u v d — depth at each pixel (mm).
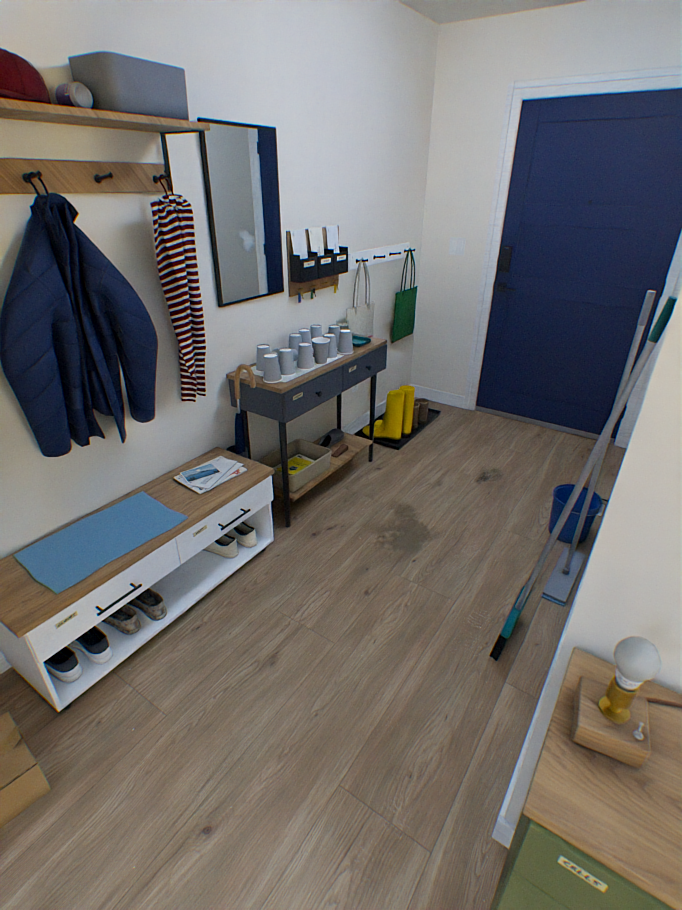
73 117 1324
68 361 1568
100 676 1730
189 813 1410
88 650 1748
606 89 2687
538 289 3296
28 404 1509
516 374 3619
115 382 1788
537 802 701
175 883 1270
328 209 2627
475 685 1777
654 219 2804
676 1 2417
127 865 1302
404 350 3878
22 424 1631
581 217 2997
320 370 2352
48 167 1470
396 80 2807
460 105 3117
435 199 3434
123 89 1398
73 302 1525
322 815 1409
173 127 1554
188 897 1245
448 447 3370
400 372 3930
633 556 828
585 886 681
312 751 1566
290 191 2356
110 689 1751
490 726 1643
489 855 1328
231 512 2045
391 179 3048
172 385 2097
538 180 3051
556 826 677
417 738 1606
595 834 667
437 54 3076
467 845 1348
